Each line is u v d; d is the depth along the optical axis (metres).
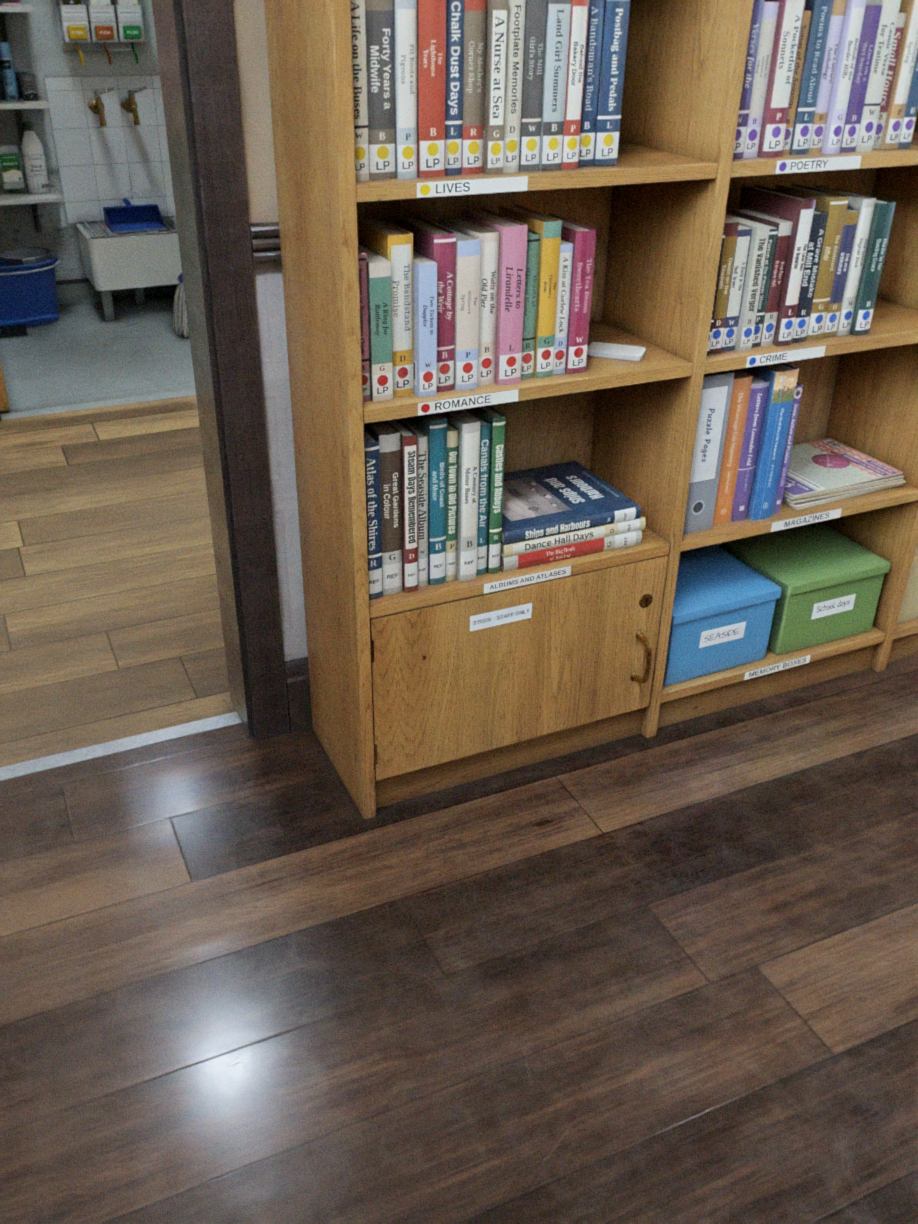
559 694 2.025
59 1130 1.430
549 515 1.882
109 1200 1.349
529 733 2.041
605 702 2.087
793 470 2.189
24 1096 1.473
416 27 1.393
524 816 1.978
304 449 1.828
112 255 4.645
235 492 1.893
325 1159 1.398
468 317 1.611
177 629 2.534
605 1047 1.550
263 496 1.919
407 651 1.827
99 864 1.860
